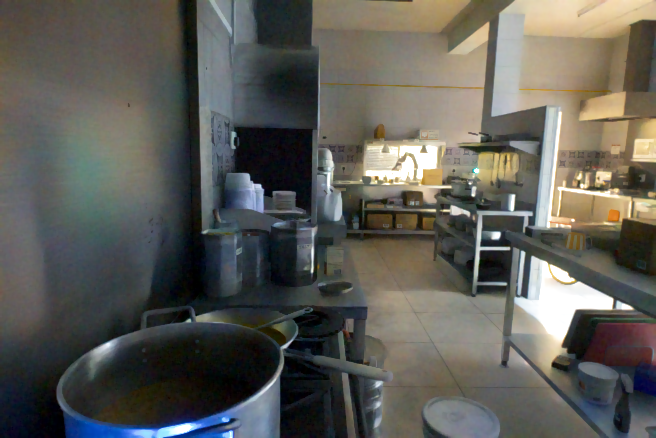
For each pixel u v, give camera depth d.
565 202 7.319
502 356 2.764
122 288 1.029
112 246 0.976
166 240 1.315
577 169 7.236
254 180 2.357
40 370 0.725
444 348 3.020
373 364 1.224
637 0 5.258
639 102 5.852
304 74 2.280
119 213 1.006
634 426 1.826
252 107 2.296
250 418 0.622
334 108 6.975
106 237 0.947
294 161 2.346
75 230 0.825
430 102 7.000
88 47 0.856
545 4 5.468
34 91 0.699
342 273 1.812
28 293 0.691
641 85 6.112
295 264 1.613
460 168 7.182
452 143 7.113
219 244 1.464
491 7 5.117
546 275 4.974
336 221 2.482
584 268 1.883
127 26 1.026
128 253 1.058
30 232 0.695
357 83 6.923
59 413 0.781
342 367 0.896
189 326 0.873
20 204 0.670
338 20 6.322
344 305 1.449
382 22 6.368
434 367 2.745
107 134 0.941
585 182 6.750
